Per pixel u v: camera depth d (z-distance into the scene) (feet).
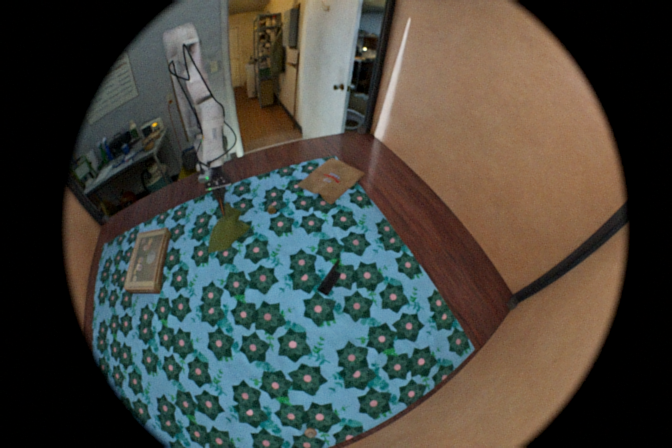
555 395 0.310
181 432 0.691
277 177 2.853
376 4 7.523
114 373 0.712
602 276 0.545
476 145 2.061
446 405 1.003
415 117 2.797
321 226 2.412
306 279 2.001
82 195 1.221
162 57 2.477
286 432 1.025
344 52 3.694
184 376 1.110
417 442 0.705
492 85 1.447
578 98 0.619
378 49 2.531
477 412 0.672
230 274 1.900
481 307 1.941
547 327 0.862
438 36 1.622
